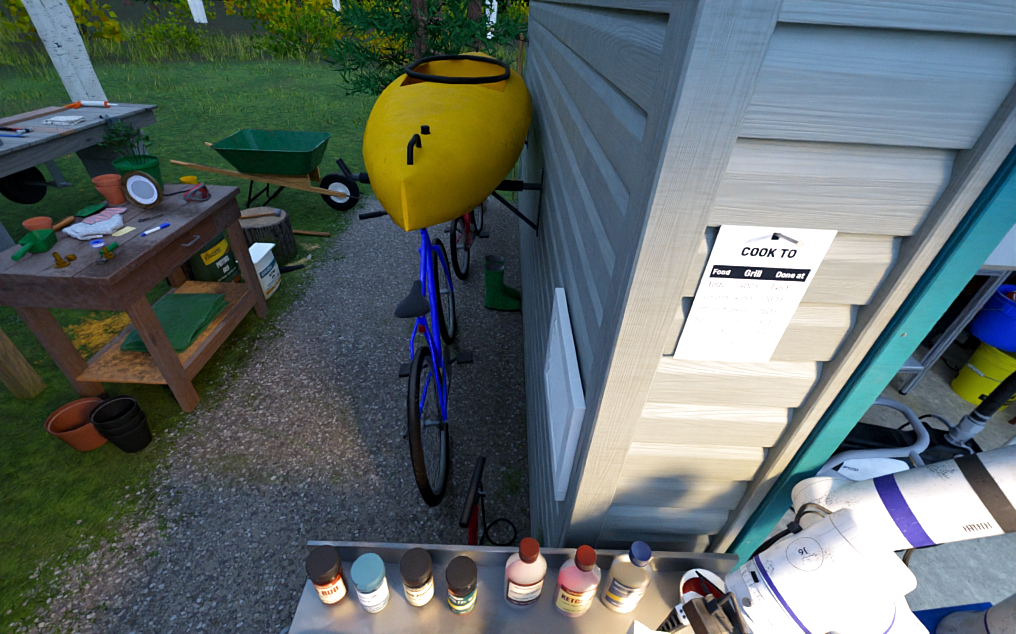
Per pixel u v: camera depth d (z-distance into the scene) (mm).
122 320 2858
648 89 540
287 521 1845
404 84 2487
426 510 1914
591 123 886
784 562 557
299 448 2138
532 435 1865
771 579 555
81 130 3633
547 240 1665
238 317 2665
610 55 748
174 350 2332
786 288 567
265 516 1857
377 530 1833
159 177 2408
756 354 633
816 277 562
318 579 748
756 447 783
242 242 2673
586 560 719
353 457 2112
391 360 2679
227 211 2513
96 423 1907
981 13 396
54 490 1904
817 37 418
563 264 1187
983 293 2225
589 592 757
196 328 2423
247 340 2763
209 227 2360
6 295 1803
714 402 700
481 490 1508
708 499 865
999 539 1936
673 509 902
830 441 708
